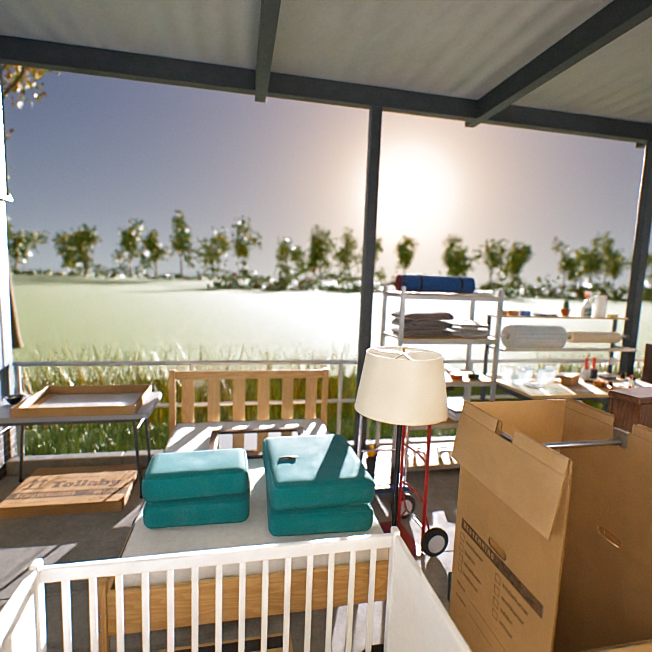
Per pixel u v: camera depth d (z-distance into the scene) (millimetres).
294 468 2284
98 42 3214
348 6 2679
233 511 2215
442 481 3830
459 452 1719
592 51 2769
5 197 3498
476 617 1655
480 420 1620
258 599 1994
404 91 3818
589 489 1724
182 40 3143
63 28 3043
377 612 2298
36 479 3436
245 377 3888
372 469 3649
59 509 3090
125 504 3264
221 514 2206
